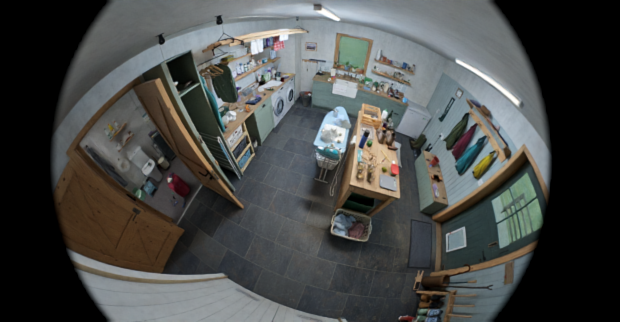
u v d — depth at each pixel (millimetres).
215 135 1748
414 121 2865
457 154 1518
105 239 424
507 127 516
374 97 2921
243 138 2156
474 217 1041
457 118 1643
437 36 481
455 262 1033
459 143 1437
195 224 1843
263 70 2972
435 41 682
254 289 1359
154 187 2058
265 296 1310
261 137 2757
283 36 1638
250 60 2417
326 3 605
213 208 2052
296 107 3865
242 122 2012
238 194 2240
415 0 181
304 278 1494
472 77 1081
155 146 2114
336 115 2041
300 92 4002
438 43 690
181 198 2097
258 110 2367
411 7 255
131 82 663
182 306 403
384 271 1471
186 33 990
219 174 1874
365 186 1389
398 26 826
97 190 427
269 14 1222
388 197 1401
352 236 1758
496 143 728
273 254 1693
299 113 3672
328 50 2911
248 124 2536
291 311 1111
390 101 2815
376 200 2195
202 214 1966
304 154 2798
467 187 1233
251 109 2172
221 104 2194
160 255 1220
